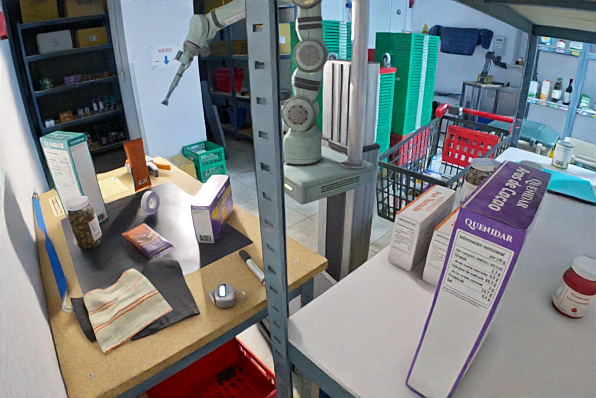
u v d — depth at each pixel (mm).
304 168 1113
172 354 540
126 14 2519
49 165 893
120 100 4198
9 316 358
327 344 488
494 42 4034
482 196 293
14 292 431
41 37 3234
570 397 357
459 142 1931
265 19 287
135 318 599
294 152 1116
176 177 1265
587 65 2900
